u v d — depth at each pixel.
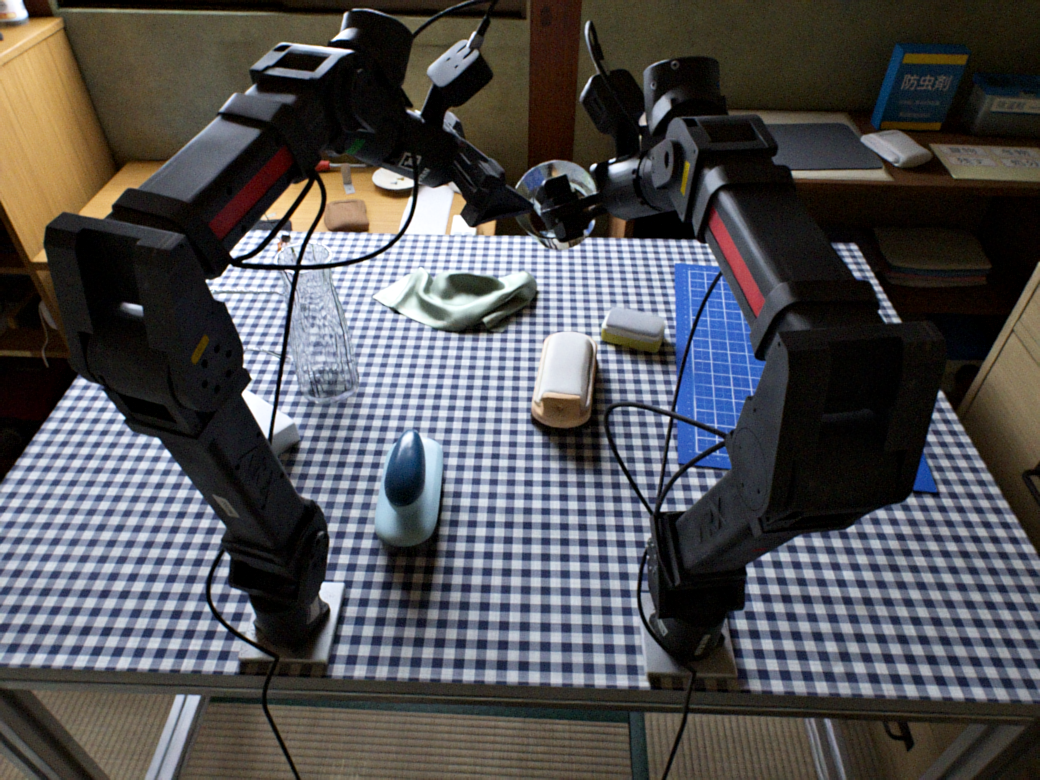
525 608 0.760
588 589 0.776
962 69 1.459
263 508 0.594
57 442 0.931
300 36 1.589
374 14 0.628
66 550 0.811
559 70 1.606
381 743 1.473
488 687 0.704
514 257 1.254
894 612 0.758
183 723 1.281
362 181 1.712
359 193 1.669
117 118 1.731
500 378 1.024
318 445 0.929
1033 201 1.588
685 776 1.428
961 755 0.853
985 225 1.758
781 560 0.804
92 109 1.701
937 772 0.899
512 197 0.726
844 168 1.408
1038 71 1.560
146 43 1.615
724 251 0.491
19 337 1.716
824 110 1.625
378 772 1.433
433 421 0.961
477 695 0.745
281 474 0.613
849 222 1.792
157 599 0.766
